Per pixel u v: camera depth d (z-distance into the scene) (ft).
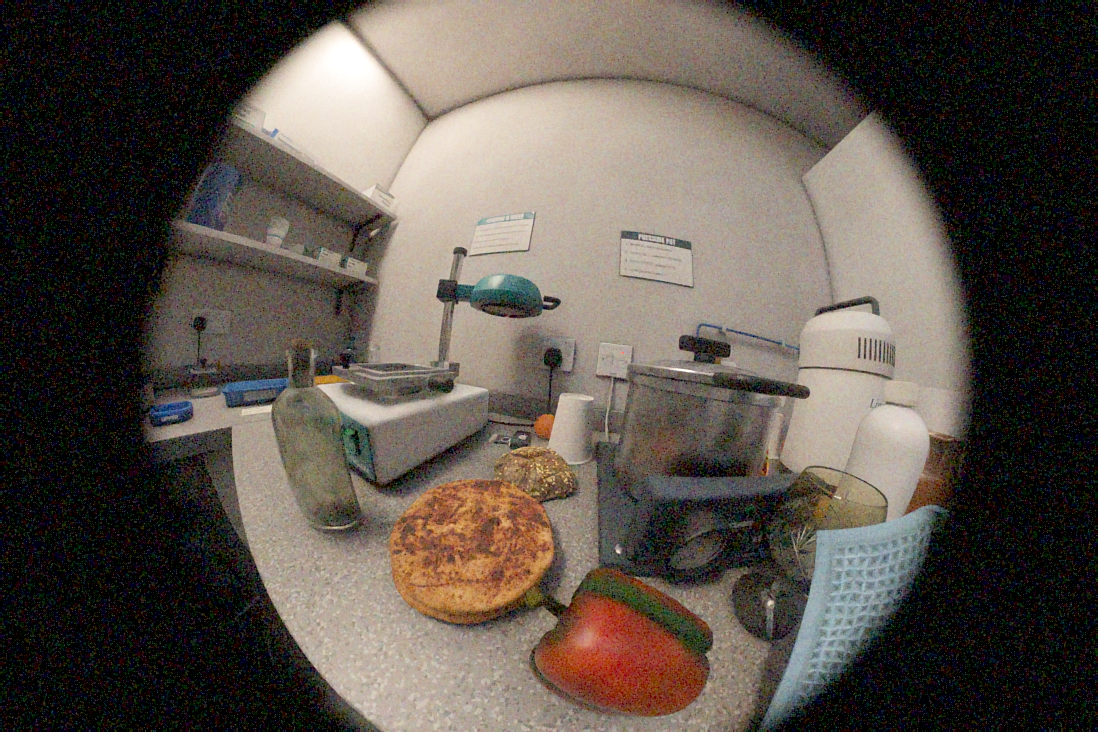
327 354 1.942
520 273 1.701
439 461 0.841
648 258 1.470
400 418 0.607
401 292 2.005
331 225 1.428
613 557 0.388
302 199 0.816
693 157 1.225
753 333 1.324
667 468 0.548
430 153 1.867
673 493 0.352
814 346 0.614
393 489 0.555
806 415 0.650
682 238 1.396
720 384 0.424
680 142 1.221
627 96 1.214
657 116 1.203
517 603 0.256
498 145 1.646
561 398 1.100
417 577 0.223
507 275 1.134
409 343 2.003
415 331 1.975
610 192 1.479
